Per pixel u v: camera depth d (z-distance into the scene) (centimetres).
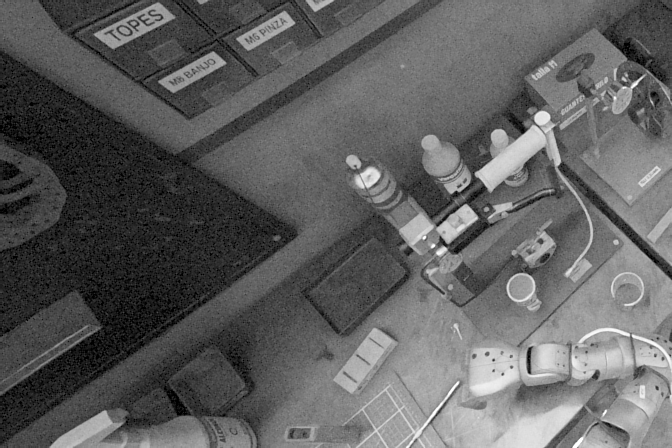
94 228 63.3
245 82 53.9
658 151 101.5
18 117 52.2
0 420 71.2
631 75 109.9
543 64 102.3
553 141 75.8
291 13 57.6
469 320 89.1
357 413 82.7
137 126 61.0
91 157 58.4
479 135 103.7
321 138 79.1
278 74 68.2
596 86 102.4
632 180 98.9
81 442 58.9
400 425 82.1
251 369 85.5
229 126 68.1
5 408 70.7
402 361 86.3
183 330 84.1
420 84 86.6
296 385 84.6
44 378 71.6
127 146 60.0
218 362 85.6
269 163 75.5
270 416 82.8
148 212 66.3
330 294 90.2
